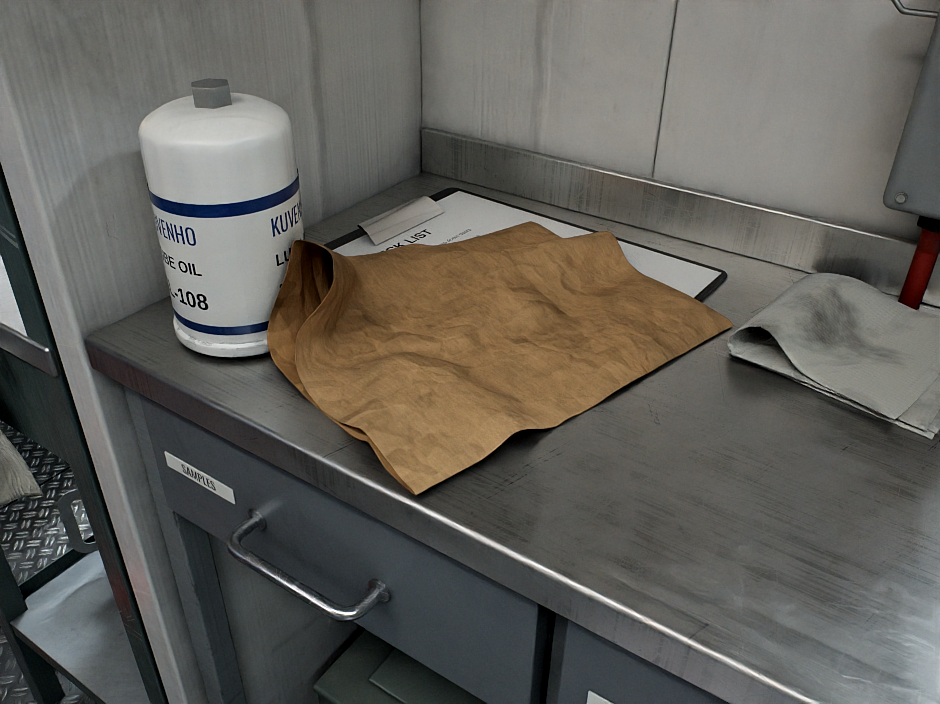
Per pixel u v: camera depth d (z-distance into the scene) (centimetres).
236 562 87.8
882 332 63.0
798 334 59.7
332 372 57.8
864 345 61.3
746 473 50.0
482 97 85.3
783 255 73.4
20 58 52.3
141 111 61.0
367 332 62.7
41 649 115.6
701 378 58.6
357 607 54.2
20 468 81.3
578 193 82.6
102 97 58.0
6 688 133.9
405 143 89.6
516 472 49.8
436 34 85.0
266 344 59.5
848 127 66.7
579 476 49.6
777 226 72.5
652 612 41.0
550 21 77.2
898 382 57.3
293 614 100.5
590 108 78.9
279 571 56.7
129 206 62.7
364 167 85.0
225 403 55.3
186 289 57.2
